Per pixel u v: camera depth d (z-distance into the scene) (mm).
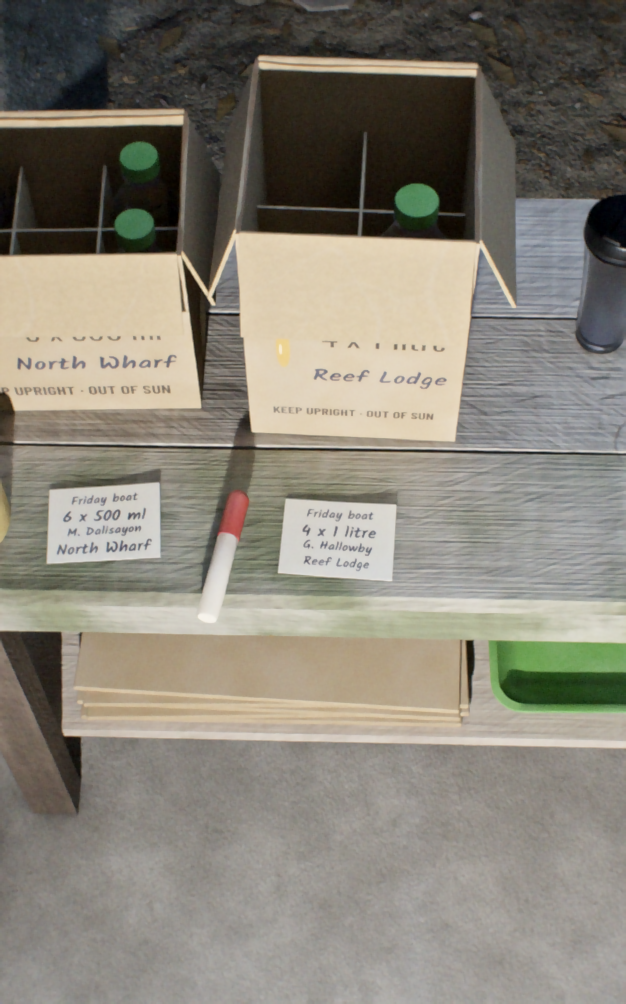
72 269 1271
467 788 2010
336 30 2742
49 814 1998
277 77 1309
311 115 1346
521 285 1535
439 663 1868
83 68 2700
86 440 1445
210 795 2009
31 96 2667
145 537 1389
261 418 1426
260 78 1312
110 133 1365
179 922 1923
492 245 1224
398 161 1390
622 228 1360
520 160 2577
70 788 1937
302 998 1874
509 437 1442
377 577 1365
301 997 1875
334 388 1375
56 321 1304
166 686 1856
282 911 1929
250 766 2029
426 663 1868
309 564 1372
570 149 2588
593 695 1889
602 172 2561
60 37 2741
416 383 1361
